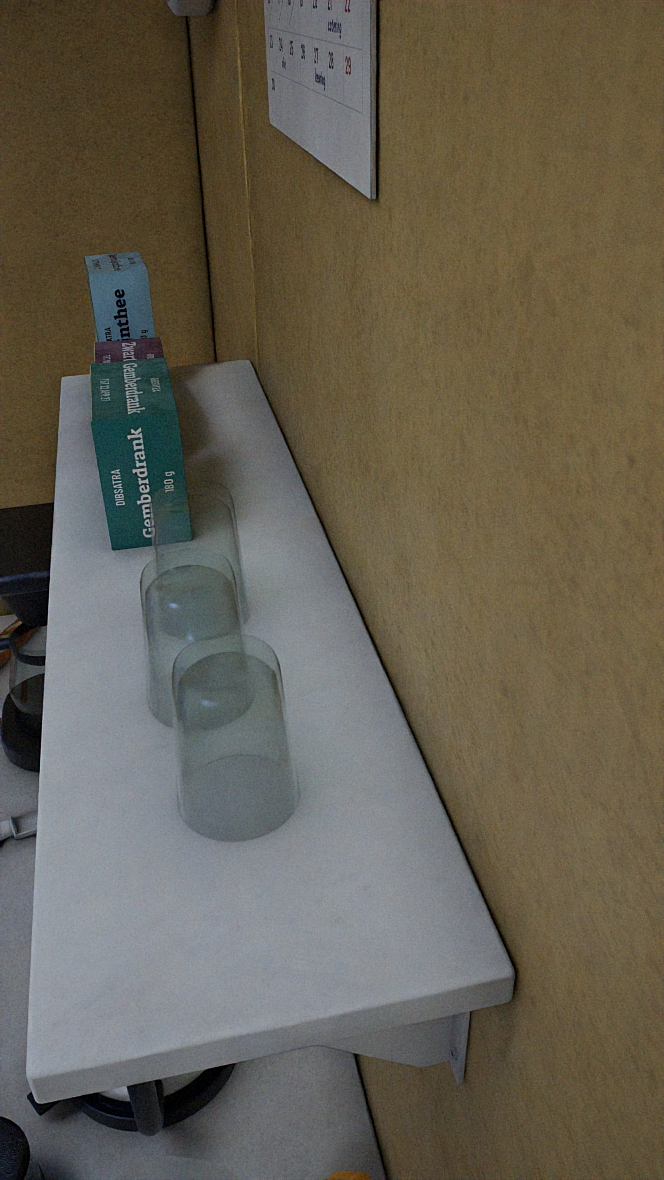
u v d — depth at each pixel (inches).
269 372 35.84
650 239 8.84
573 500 11.28
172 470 26.36
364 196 18.79
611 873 11.63
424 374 16.47
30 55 47.57
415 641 19.58
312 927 16.44
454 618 16.67
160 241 53.79
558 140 10.37
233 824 18.47
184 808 18.28
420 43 14.32
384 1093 31.94
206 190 50.43
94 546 27.52
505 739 14.87
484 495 14.30
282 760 19.59
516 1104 16.90
